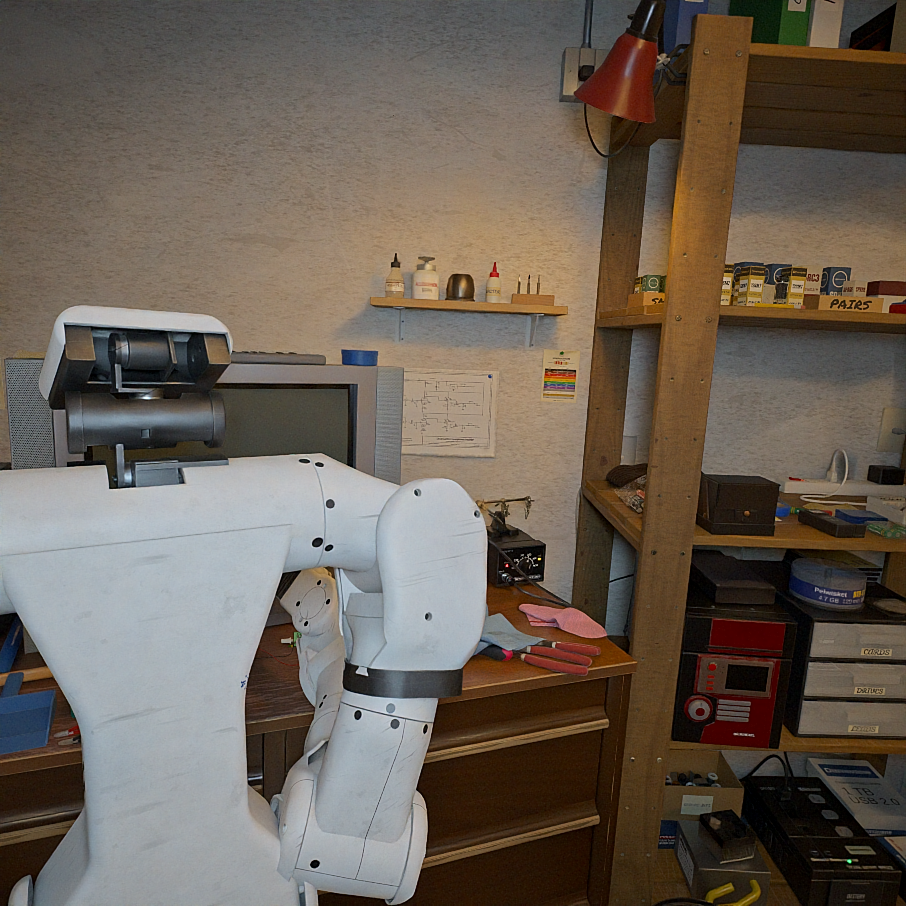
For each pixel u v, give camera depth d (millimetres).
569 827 1140
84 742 456
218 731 497
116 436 480
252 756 933
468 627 560
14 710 891
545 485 1642
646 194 1527
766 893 1350
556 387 1594
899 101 1190
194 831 492
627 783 1225
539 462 1631
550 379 1590
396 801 548
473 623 563
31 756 808
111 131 1469
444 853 1061
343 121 1480
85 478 465
